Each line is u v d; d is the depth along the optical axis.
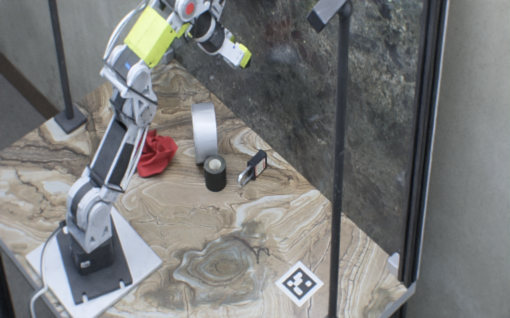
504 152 1.987
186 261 2.178
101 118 2.459
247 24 2.254
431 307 2.390
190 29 2.052
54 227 2.244
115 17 3.020
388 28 1.878
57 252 2.184
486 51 1.912
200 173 2.339
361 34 1.949
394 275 2.139
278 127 2.325
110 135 2.062
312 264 2.166
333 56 2.048
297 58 2.152
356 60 1.994
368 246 2.194
